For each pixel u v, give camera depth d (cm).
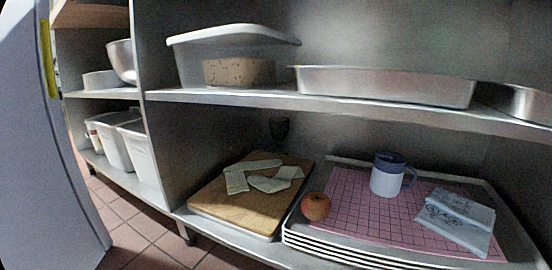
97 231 46.9
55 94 35.2
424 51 57.5
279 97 26.7
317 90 25.9
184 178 54.4
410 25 56.7
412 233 37.9
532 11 30.0
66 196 37.5
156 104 43.4
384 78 21.9
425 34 55.6
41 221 28.5
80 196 42.5
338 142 80.5
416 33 56.7
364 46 65.2
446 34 52.6
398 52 61.2
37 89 29.5
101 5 58.4
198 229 46.7
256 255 39.9
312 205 40.6
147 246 56.0
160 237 60.6
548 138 13.7
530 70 34.7
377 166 50.2
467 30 49.1
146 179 61.5
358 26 63.8
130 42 43.8
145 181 62.6
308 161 75.6
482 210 38.9
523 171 36.4
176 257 53.6
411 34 57.5
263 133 94.4
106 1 54.1
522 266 23.1
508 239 30.4
